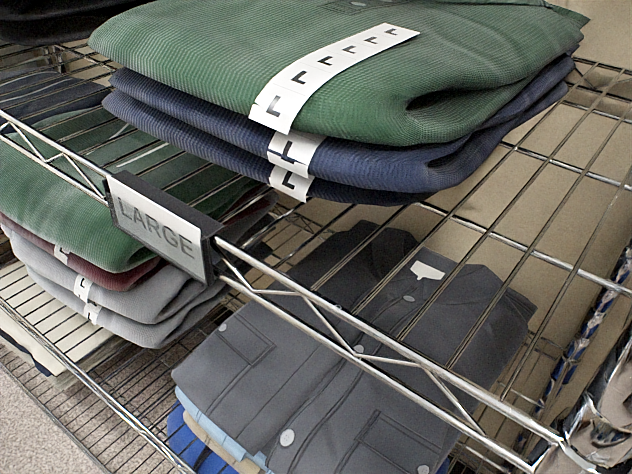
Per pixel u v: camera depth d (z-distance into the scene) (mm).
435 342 560
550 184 626
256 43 321
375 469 466
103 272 590
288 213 305
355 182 270
